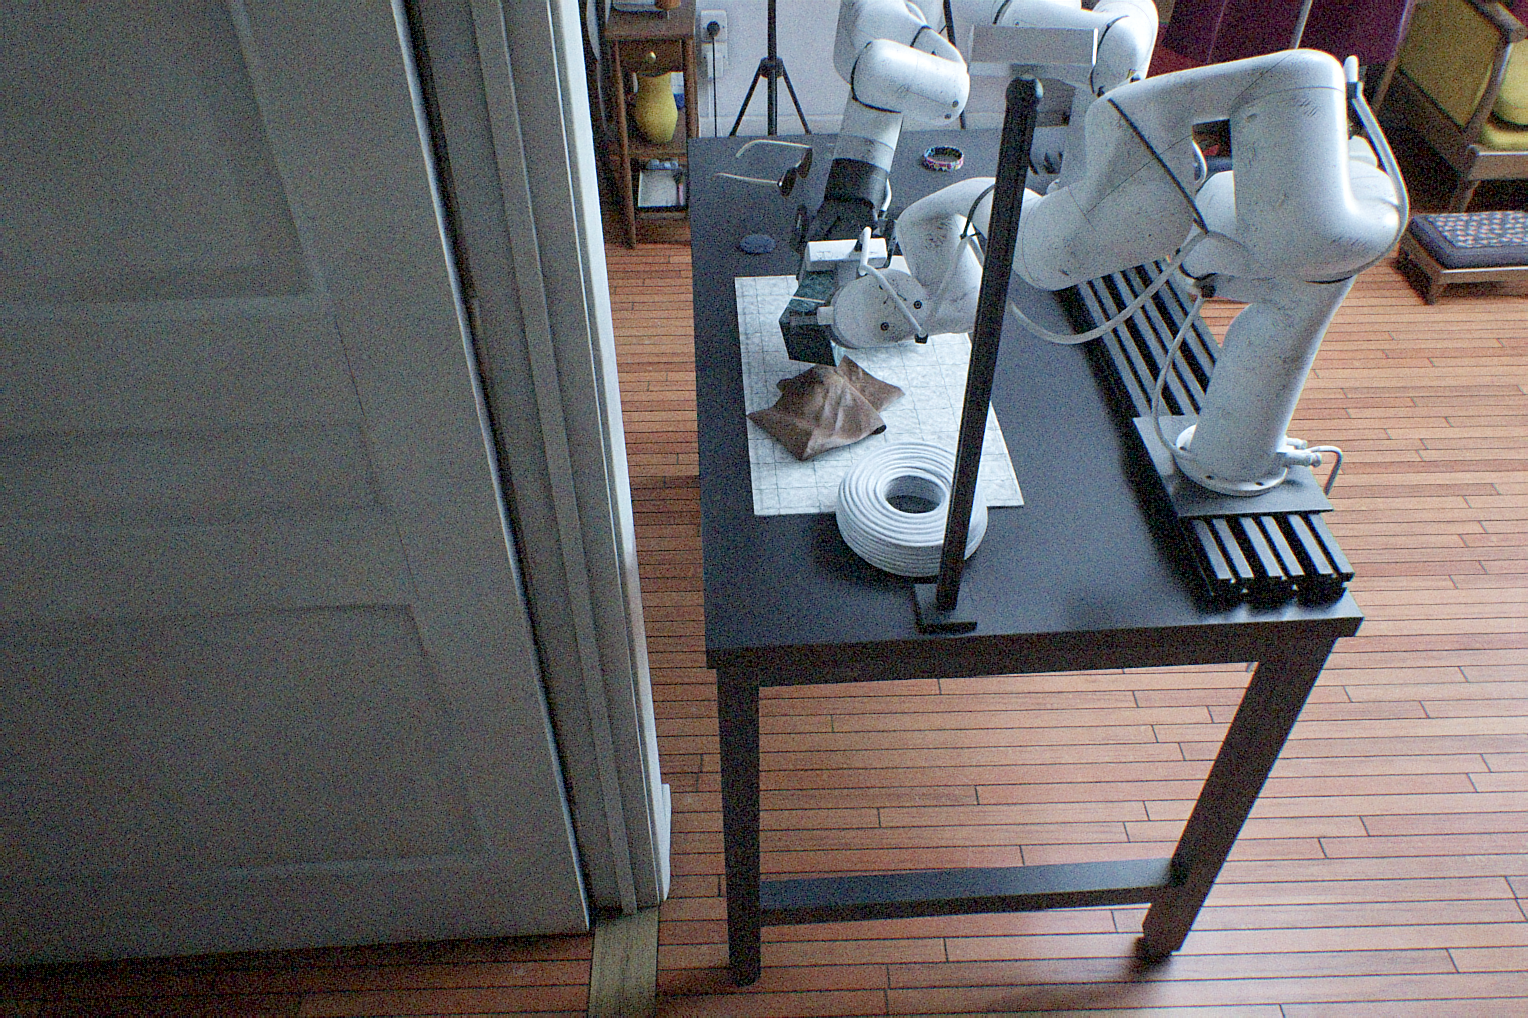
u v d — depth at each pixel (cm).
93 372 108.3
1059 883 167.0
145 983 179.8
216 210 98.5
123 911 172.3
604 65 374.2
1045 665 130.8
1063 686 221.3
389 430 114.9
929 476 135.5
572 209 104.5
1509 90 316.3
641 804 168.8
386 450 116.6
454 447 116.9
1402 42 332.4
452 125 98.9
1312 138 89.7
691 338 305.6
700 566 244.8
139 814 156.7
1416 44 344.8
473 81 96.3
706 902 189.3
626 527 134.1
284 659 137.4
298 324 106.2
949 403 154.0
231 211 98.7
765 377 158.3
